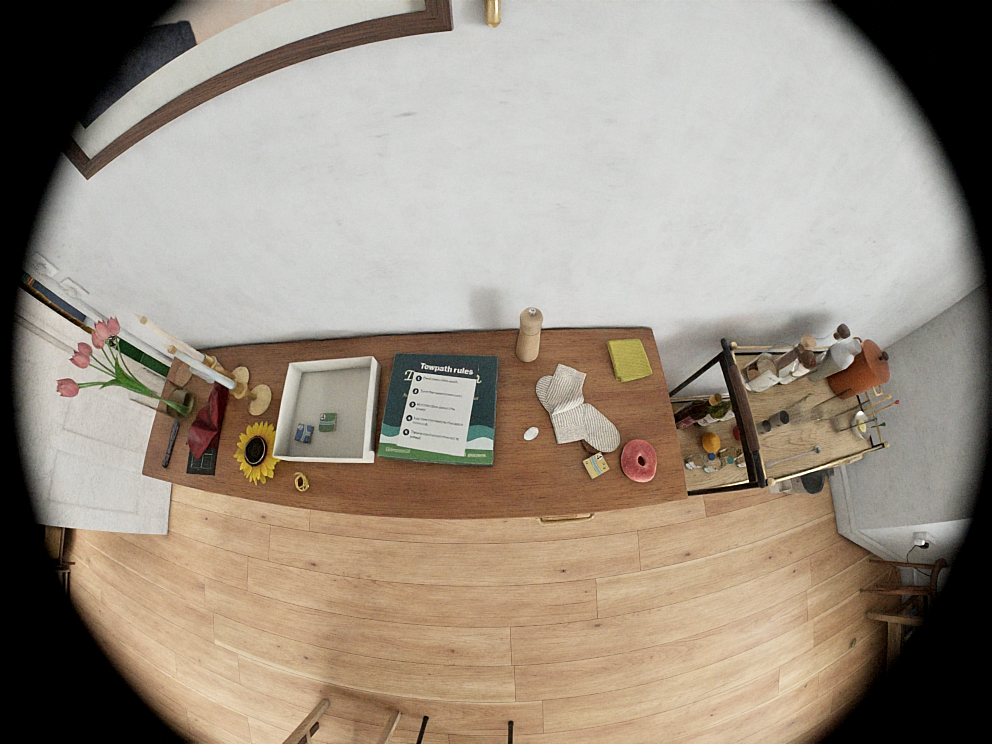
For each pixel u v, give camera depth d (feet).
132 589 3.051
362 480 2.048
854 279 1.775
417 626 3.550
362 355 2.482
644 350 2.490
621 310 2.381
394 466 2.098
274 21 0.527
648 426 2.211
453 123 1.059
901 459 2.682
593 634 3.484
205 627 3.087
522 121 1.063
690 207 1.430
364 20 0.617
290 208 1.332
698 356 3.218
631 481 2.040
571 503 1.989
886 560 3.190
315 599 3.618
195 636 2.959
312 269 1.784
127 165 0.763
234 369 2.432
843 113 0.707
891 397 2.991
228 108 0.770
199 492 4.191
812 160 0.991
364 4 0.566
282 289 1.922
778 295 2.105
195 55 0.509
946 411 1.947
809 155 0.973
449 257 1.812
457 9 0.643
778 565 3.650
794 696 2.439
